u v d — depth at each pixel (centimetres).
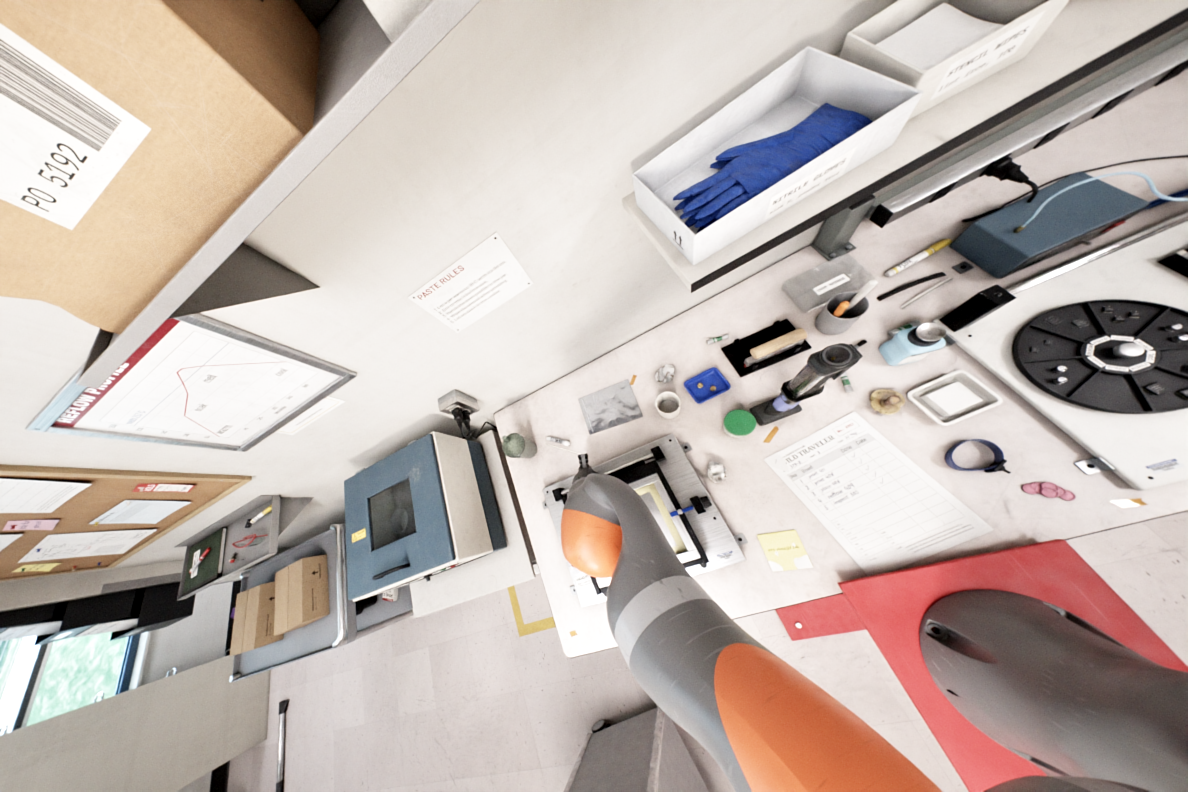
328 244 46.1
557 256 61.5
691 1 35.7
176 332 50.0
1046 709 38.9
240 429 76.4
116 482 78.4
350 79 19.4
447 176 43.3
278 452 91.9
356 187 41.1
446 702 178.6
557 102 40.0
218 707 215.6
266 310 52.1
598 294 75.4
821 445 70.9
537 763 150.8
